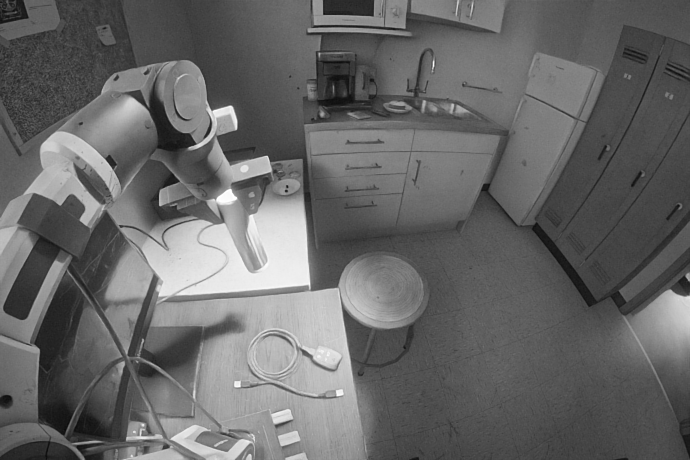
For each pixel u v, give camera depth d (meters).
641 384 0.778
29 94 0.229
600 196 1.098
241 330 0.522
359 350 1.204
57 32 0.240
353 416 0.398
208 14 0.925
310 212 1.987
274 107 1.452
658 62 0.440
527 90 1.392
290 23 1.068
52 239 0.067
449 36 1.181
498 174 1.985
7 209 0.056
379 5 0.810
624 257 0.950
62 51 0.279
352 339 1.248
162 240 0.720
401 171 1.315
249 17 0.997
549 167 1.387
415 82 1.427
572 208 1.355
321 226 1.549
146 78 0.108
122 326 0.322
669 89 0.444
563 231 1.467
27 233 0.056
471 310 1.343
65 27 0.256
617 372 0.894
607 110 0.889
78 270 0.243
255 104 1.412
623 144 0.847
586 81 0.883
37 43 0.199
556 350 1.094
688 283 1.132
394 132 1.132
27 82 0.214
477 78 1.405
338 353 0.480
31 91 0.232
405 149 1.212
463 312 1.337
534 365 1.057
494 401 0.959
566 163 1.349
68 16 0.249
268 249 0.699
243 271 0.642
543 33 1.082
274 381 0.435
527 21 1.036
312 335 0.519
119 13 0.426
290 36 1.127
